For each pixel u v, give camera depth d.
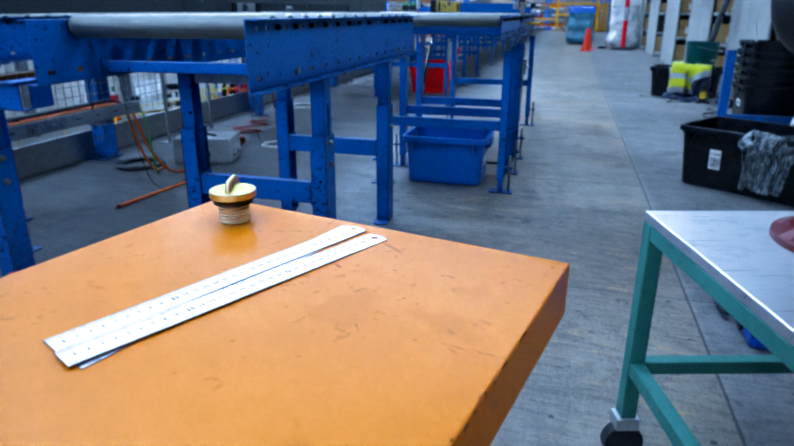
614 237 2.127
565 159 3.253
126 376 0.393
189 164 1.732
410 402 0.369
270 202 2.501
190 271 0.554
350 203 2.492
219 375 0.396
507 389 0.430
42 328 0.452
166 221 0.685
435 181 2.787
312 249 0.602
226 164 3.117
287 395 0.375
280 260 0.575
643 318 0.970
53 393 0.375
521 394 1.251
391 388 0.383
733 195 2.626
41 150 2.925
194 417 0.354
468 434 0.360
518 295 0.510
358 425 0.348
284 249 0.606
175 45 1.690
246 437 0.338
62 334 0.441
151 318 0.463
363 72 7.523
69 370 0.399
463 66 6.432
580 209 2.429
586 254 1.977
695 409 1.202
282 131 2.282
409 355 0.420
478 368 0.405
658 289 1.728
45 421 0.349
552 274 0.551
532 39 4.034
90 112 2.267
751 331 0.654
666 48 9.673
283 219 0.693
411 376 0.396
